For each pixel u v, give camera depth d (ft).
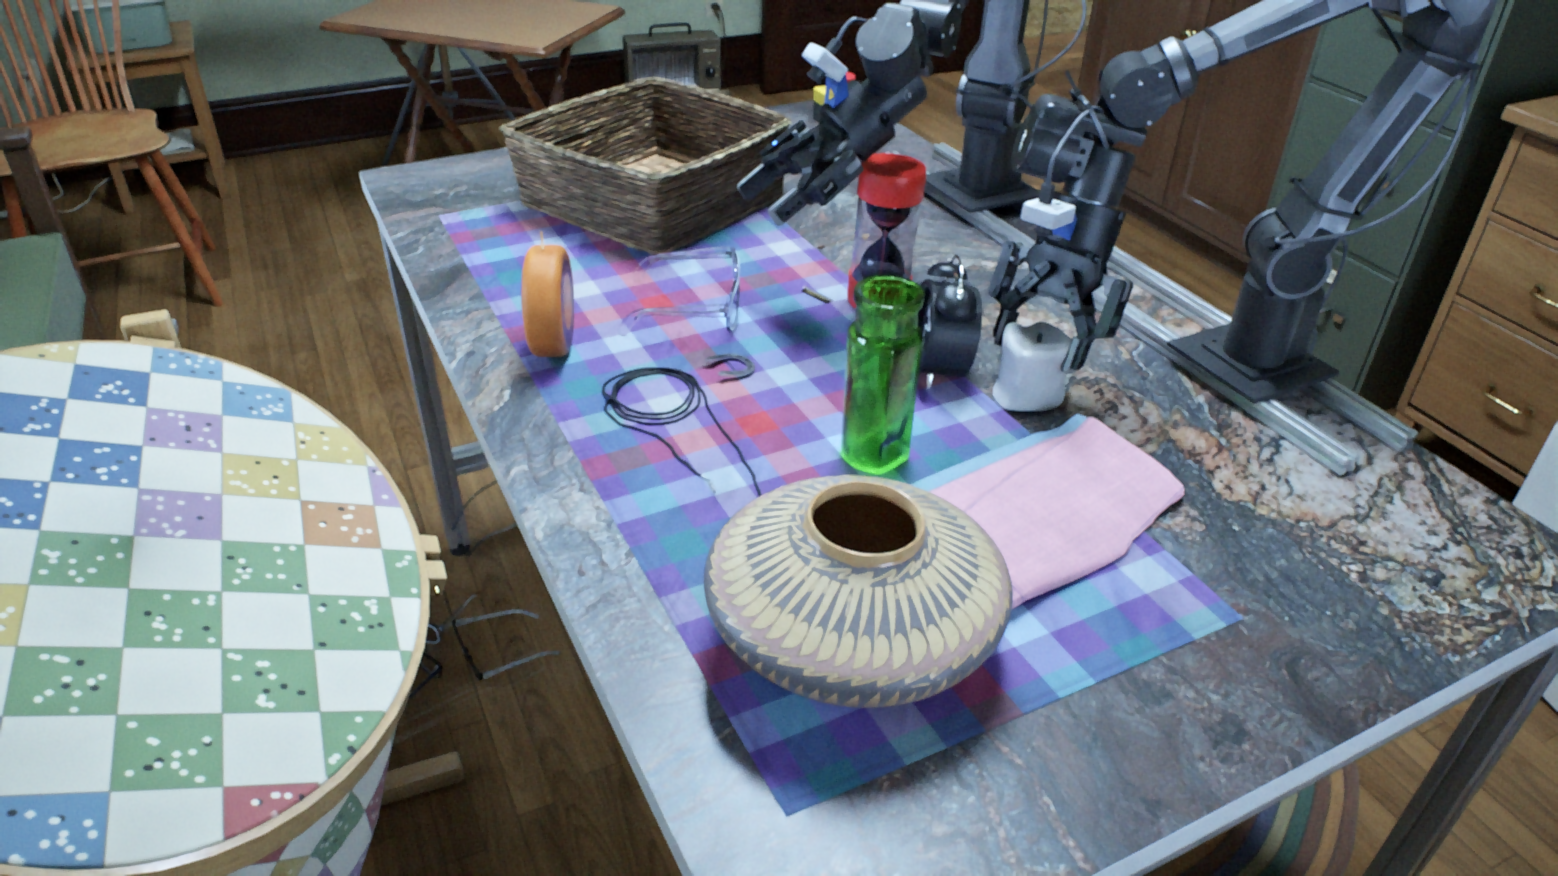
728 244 4.581
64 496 2.704
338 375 8.136
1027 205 3.228
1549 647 2.901
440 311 4.087
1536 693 3.252
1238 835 5.042
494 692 5.694
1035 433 3.484
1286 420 3.486
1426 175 6.787
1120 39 10.092
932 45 3.709
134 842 2.010
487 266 4.384
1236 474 3.353
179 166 11.378
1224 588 2.937
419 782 5.113
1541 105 6.169
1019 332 3.588
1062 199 3.356
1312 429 3.448
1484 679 2.774
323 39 11.389
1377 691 2.646
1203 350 3.788
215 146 10.406
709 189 4.481
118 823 2.029
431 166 5.230
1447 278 7.358
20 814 1.969
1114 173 3.307
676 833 2.300
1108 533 3.054
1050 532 3.030
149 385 3.230
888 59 3.455
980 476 3.251
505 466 3.321
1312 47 8.269
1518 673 3.239
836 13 13.237
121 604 2.482
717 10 13.098
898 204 3.834
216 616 2.563
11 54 8.146
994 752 2.485
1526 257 6.351
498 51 8.424
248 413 3.300
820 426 3.517
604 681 2.637
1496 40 6.188
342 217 10.392
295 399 3.460
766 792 2.388
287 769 2.278
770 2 12.777
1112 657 2.724
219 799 2.156
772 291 4.252
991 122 4.690
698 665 2.681
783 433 3.482
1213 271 9.786
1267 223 3.536
